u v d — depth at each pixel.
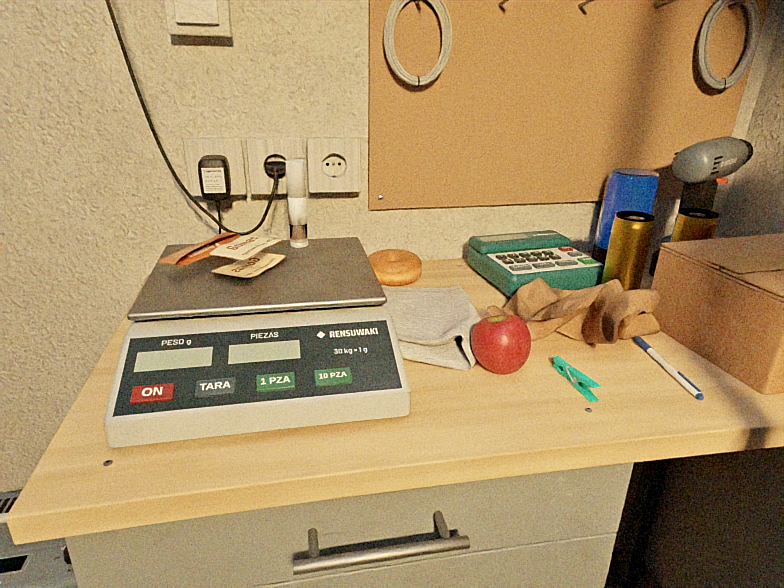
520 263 0.842
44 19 0.741
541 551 0.607
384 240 0.954
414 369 0.635
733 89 0.951
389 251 0.901
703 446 0.546
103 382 0.603
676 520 1.249
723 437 0.546
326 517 0.530
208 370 0.522
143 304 0.567
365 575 0.571
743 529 1.068
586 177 0.965
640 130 0.948
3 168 0.802
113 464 0.484
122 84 0.786
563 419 0.552
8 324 0.892
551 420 0.550
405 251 0.899
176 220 0.874
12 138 0.788
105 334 0.928
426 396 0.585
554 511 0.586
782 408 0.578
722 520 1.117
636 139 0.954
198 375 0.517
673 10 0.878
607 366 0.648
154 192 0.851
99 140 0.809
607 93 0.911
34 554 0.837
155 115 0.809
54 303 0.892
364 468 0.481
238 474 0.473
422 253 0.977
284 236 0.918
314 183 0.849
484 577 0.607
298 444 0.510
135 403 0.488
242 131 0.839
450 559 0.586
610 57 0.888
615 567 1.417
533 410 0.565
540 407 0.570
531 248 0.906
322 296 0.593
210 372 0.520
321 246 0.749
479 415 0.555
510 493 0.563
